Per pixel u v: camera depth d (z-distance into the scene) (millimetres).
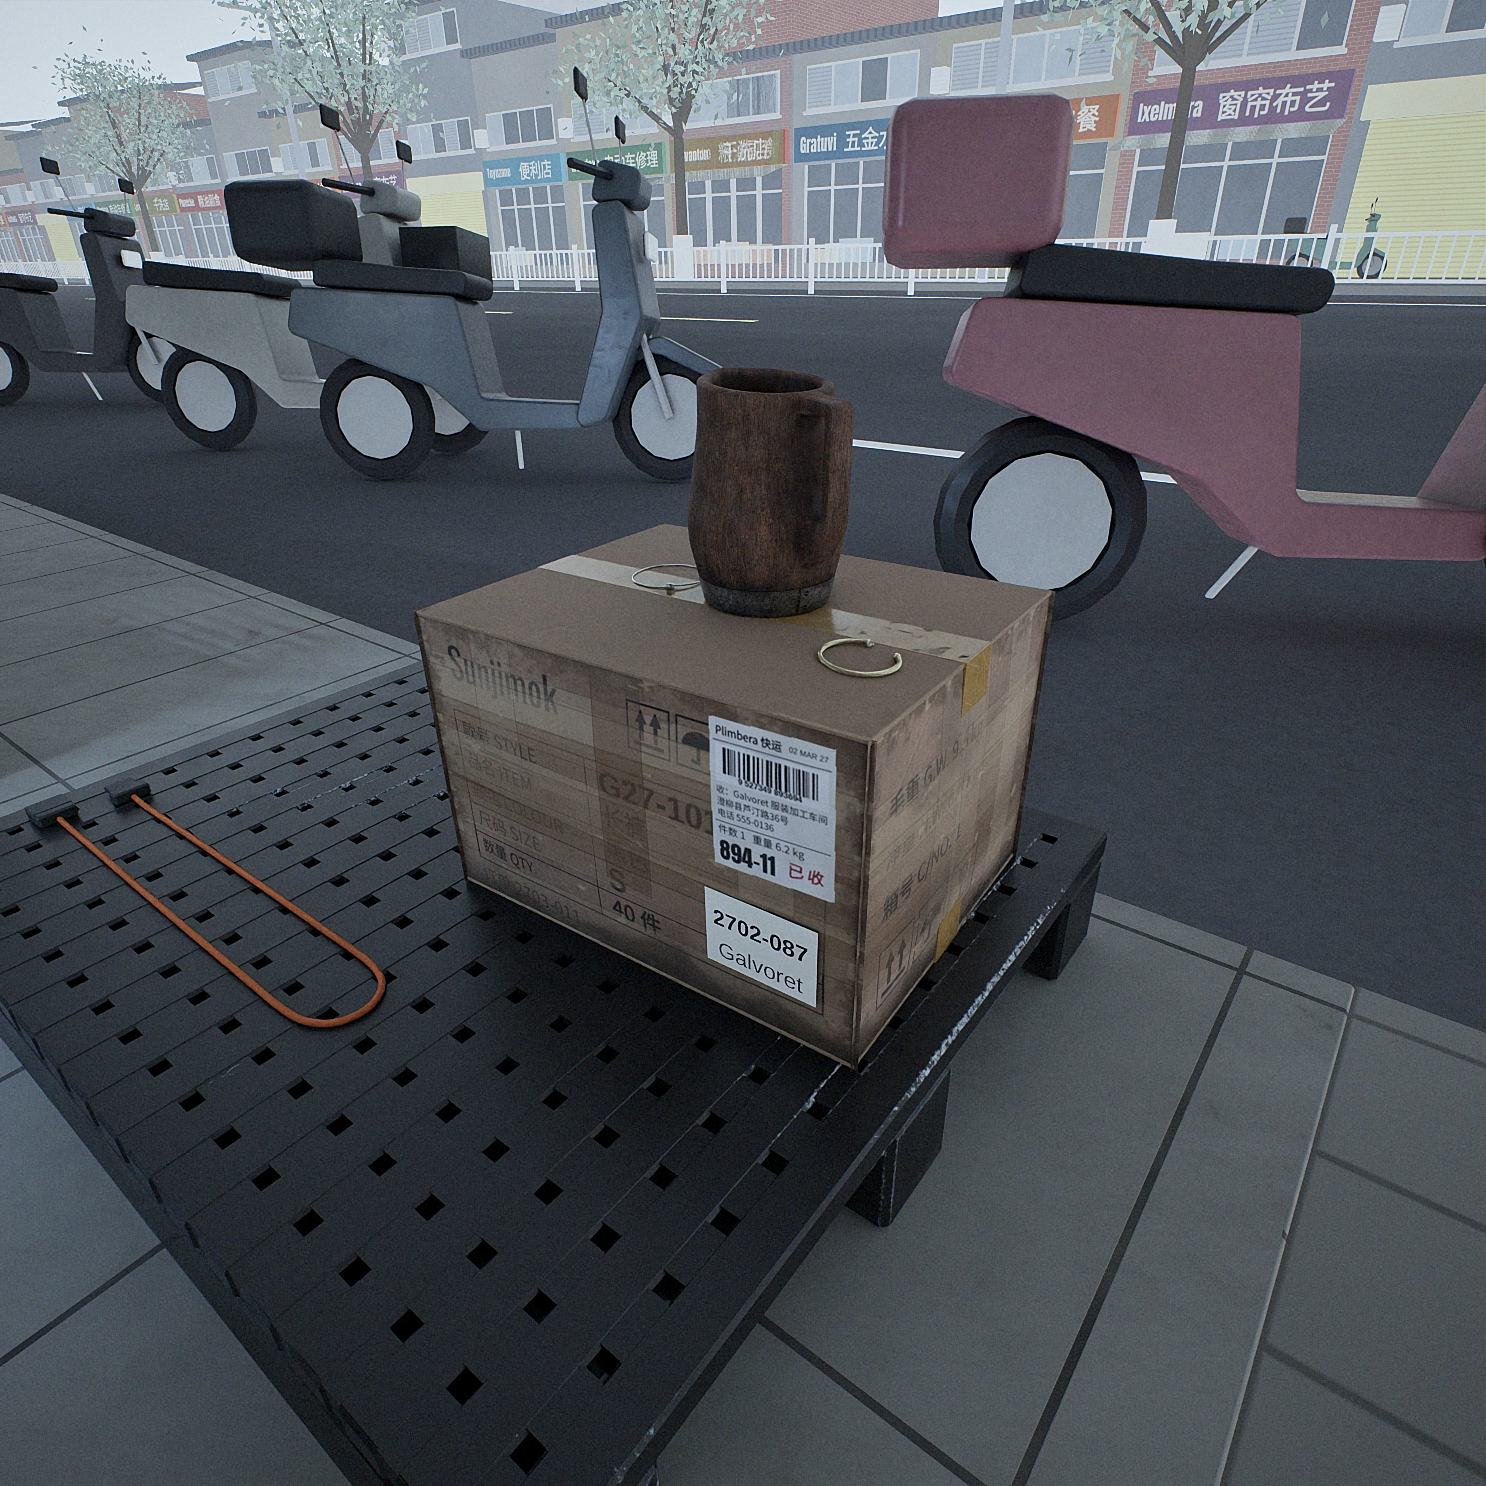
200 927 857
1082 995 956
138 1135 655
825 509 685
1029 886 891
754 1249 572
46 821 1011
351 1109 672
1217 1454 592
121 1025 749
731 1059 707
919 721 622
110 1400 631
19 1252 727
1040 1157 787
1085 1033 910
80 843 984
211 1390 636
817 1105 675
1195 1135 804
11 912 893
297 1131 655
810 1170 620
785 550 716
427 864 941
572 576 860
